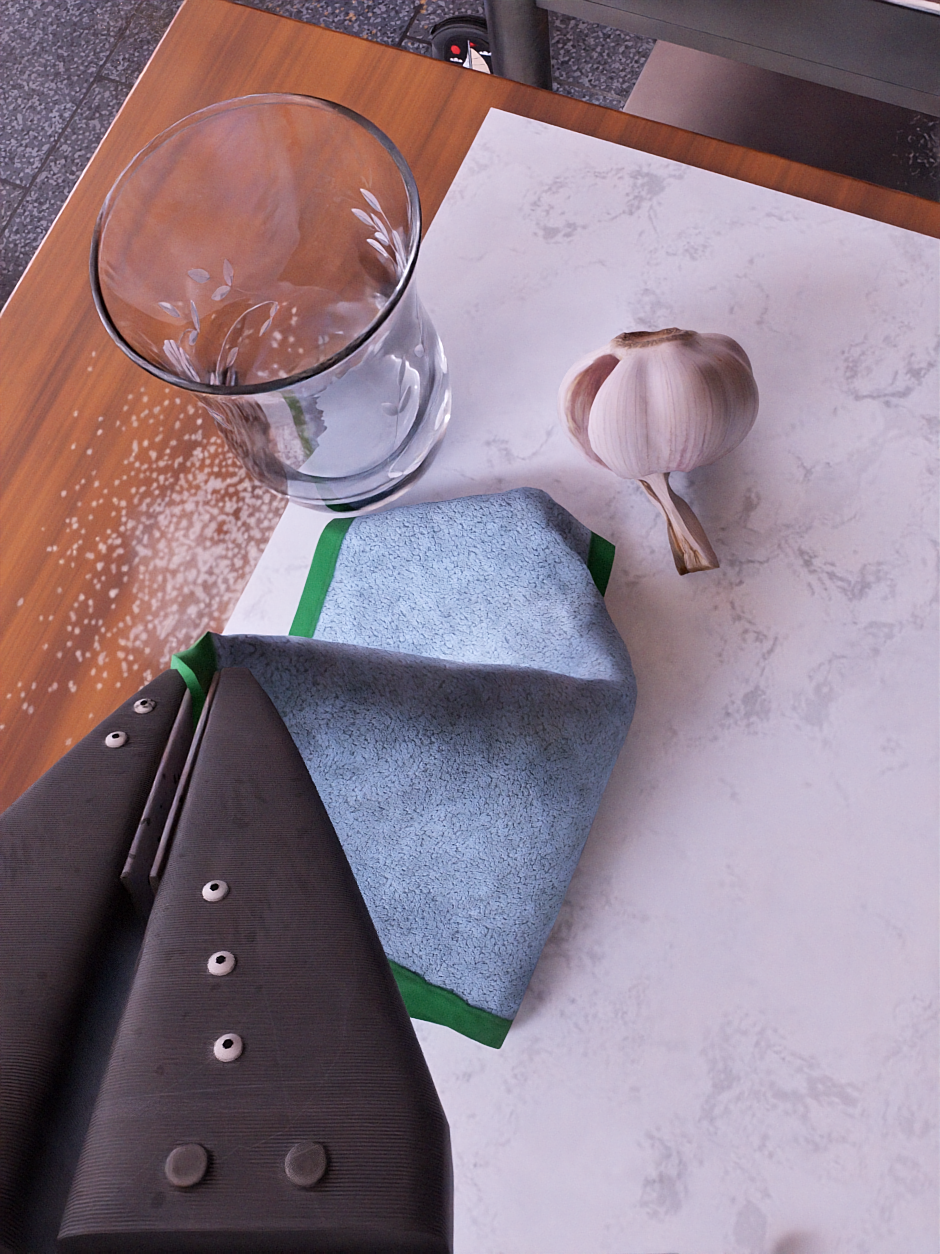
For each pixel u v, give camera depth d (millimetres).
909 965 271
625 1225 265
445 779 221
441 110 360
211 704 162
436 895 246
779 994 274
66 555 337
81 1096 119
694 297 327
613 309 329
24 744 323
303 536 324
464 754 221
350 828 222
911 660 291
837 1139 264
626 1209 266
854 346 316
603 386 273
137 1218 98
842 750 287
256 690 164
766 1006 274
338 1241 99
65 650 329
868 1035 269
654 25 459
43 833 139
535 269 337
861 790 284
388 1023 114
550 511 302
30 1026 115
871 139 748
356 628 311
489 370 330
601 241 336
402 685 207
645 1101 272
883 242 323
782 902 279
